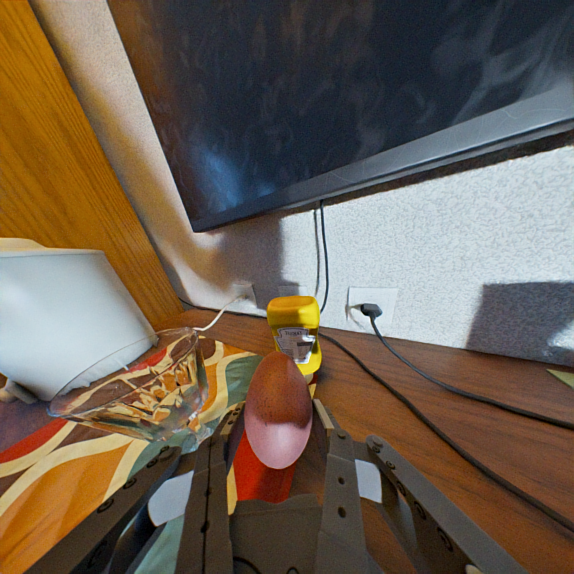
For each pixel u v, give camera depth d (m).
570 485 0.102
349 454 0.062
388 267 0.228
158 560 0.094
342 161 0.146
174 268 0.555
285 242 0.292
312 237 0.263
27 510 0.122
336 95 0.129
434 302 0.220
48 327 0.198
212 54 0.158
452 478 0.111
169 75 0.188
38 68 0.309
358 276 0.255
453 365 0.200
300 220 0.259
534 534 0.088
